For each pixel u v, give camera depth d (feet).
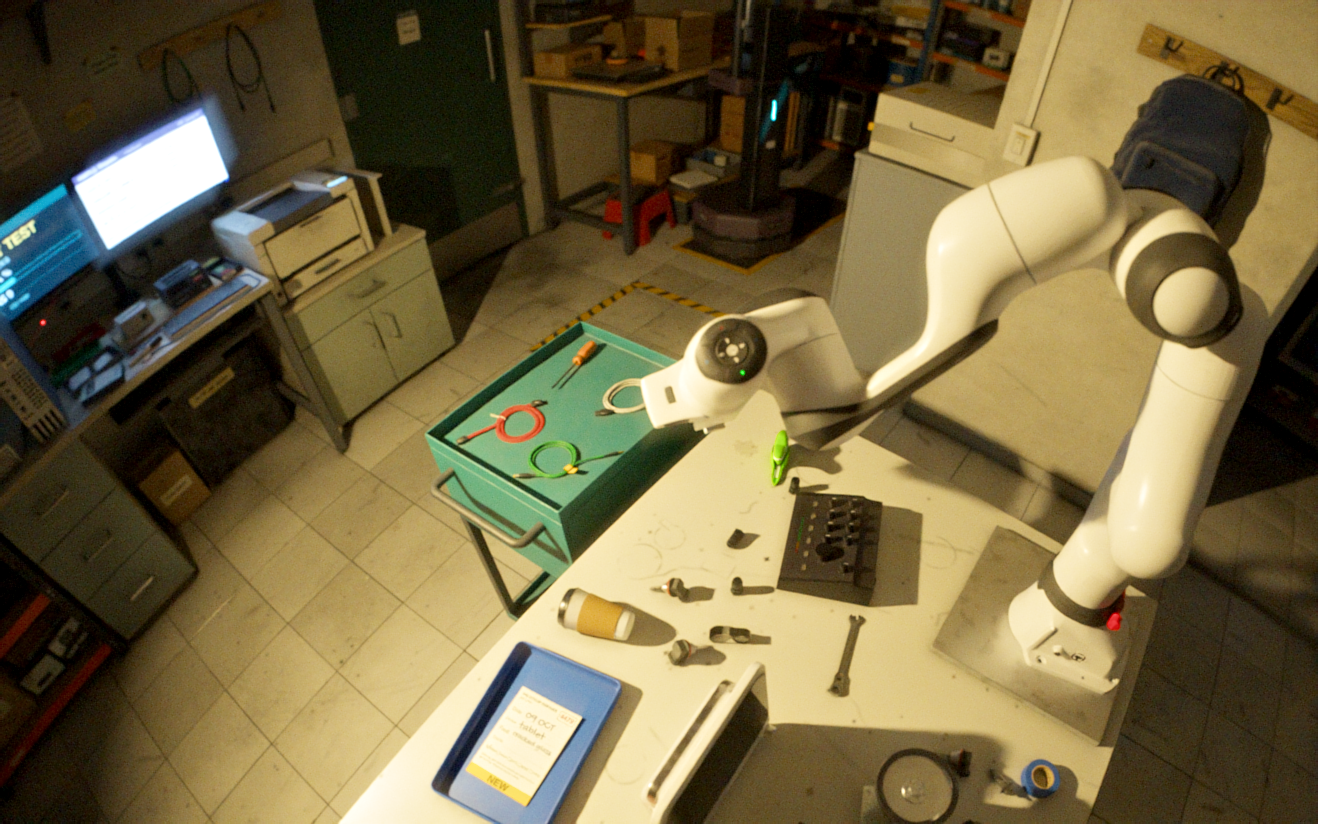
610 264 9.459
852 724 3.073
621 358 4.328
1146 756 6.049
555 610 3.212
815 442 2.234
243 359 6.029
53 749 4.649
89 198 3.464
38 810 4.305
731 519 3.609
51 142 2.983
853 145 12.615
